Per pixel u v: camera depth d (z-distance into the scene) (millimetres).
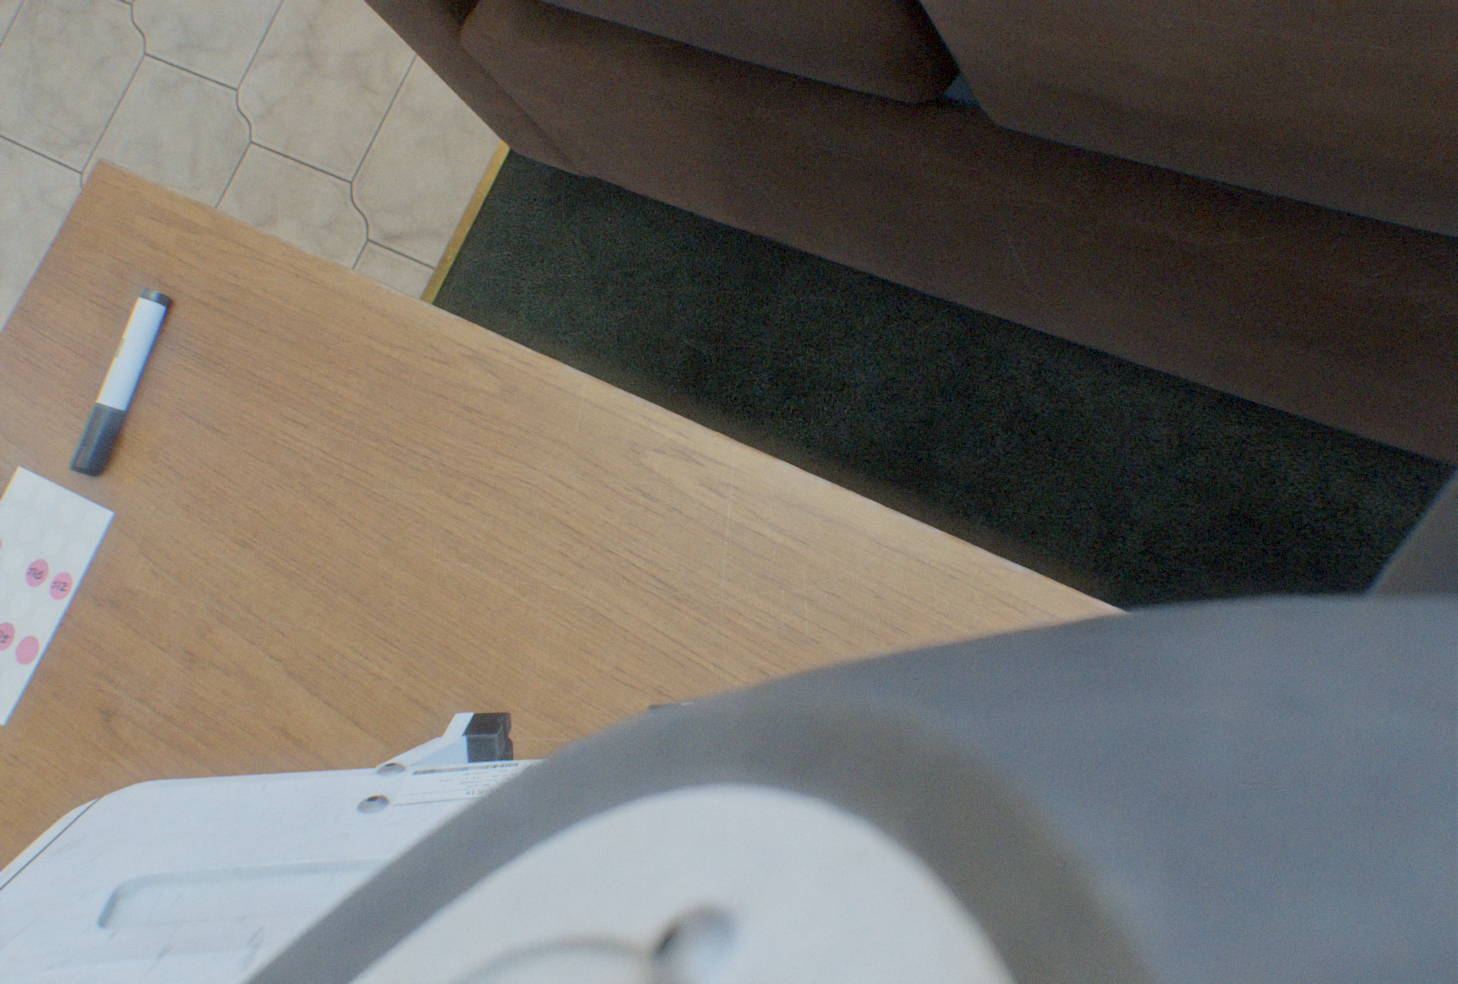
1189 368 1069
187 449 676
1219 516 1142
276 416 658
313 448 642
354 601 606
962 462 1251
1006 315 1171
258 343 676
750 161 1083
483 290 1559
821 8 745
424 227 1624
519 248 1553
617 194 1514
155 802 214
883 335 1323
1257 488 1136
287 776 224
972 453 1249
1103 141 814
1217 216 823
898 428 1288
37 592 689
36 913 180
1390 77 522
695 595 534
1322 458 1122
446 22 1148
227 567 643
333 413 643
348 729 587
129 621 660
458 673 572
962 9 644
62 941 172
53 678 669
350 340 651
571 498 572
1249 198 818
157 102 1892
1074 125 797
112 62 1952
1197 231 830
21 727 668
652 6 910
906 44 801
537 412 593
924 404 1284
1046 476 1214
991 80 767
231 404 672
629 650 540
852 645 500
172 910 183
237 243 702
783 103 985
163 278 718
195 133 1843
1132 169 855
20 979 164
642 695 532
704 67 1025
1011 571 482
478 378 612
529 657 559
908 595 496
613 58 1067
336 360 651
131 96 1917
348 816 206
